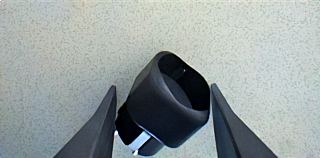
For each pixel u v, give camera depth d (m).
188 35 0.204
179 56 0.208
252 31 0.200
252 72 0.207
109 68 0.213
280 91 0.208
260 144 0.147
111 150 0.182
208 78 0.210
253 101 0.211
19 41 0.213
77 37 0.210
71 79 0.217
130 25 0.205
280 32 0.199
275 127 0.214
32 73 0.217
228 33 0.202
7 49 0.215
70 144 0.149
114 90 0.191
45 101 0.222
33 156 0.232
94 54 0.211
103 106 0.175
